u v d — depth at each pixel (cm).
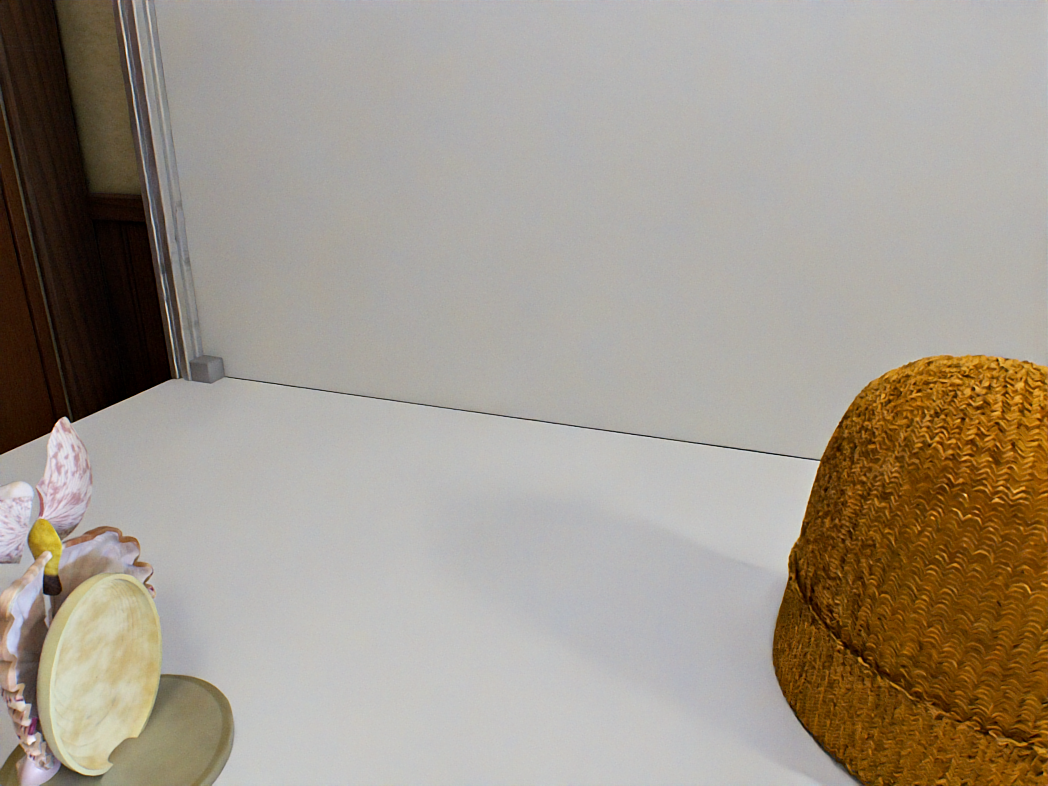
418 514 56.3
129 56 71.7
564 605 45.9
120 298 99.4
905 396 31.9
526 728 36.4
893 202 57.9
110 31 86.6
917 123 55.5
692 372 68.0
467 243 70.4
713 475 63.8
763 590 47.8
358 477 62.0
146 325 99.7
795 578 41.7
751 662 41.2
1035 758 27.4
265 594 46.3
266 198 75.6
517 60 63.0
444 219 70.3
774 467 65.6
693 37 58.2
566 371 72.0
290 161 73.2
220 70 72.1
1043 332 57.8
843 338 62.7
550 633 43.3
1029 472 26.3
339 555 50.7
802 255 61.4
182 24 71.6
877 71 55.1
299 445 67.9
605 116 62.4
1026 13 51.0
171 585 46.9
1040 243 55.7
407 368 77.6
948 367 32.6
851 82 55.9
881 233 58.9
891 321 61.1
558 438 70.8
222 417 73.9
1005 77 52.7
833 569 33.8
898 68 54.6
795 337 64.0
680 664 41.0
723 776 33.8
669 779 33.6
